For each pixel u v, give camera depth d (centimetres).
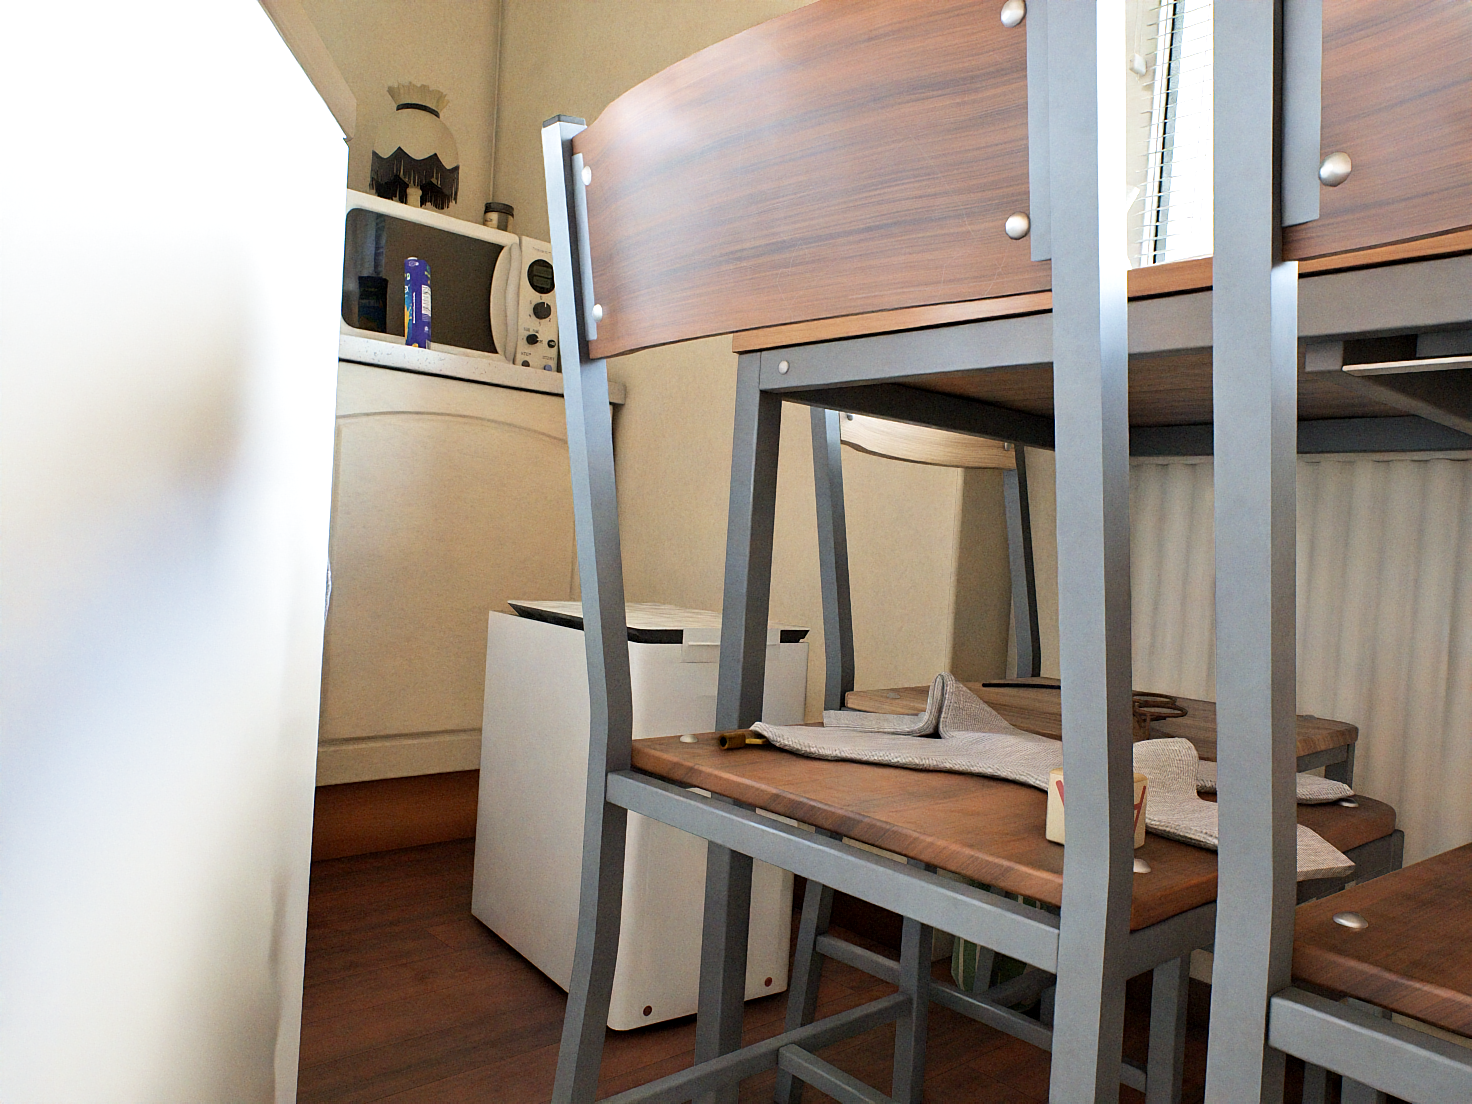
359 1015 123.8
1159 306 64.7
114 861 43.2
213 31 48.4
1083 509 42.1
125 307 41.3
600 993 70.5
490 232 206.4
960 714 80.6
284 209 59.6
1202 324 62.7
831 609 105.5
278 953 67.2
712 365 188.9
